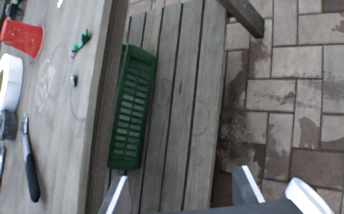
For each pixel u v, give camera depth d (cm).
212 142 96.8
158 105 115.8
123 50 120.6
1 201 80.0
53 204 54.5
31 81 71.5
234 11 99.8
